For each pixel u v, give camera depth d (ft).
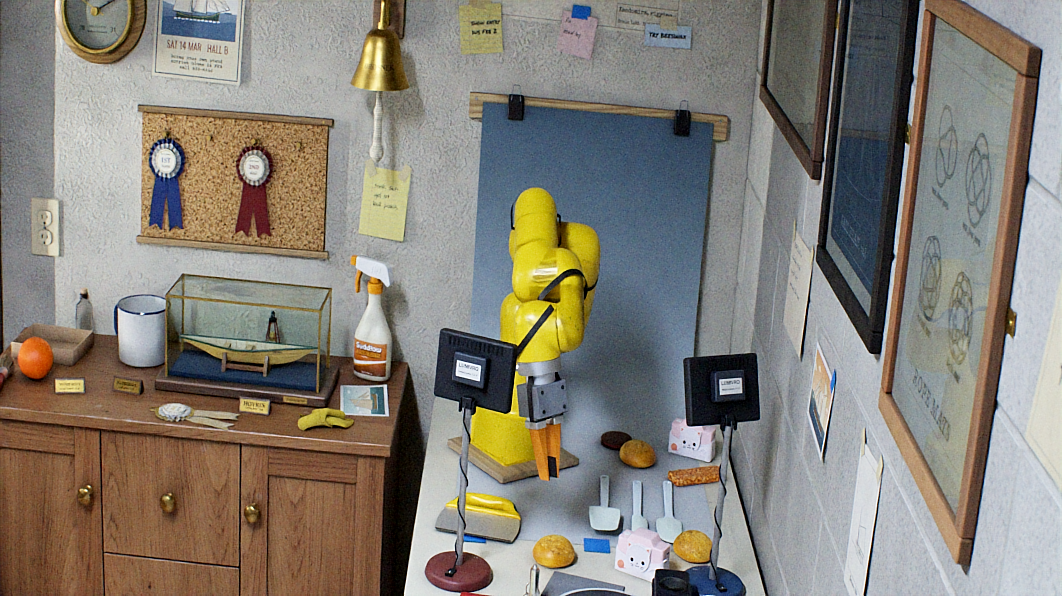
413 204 11.024
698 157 10.848
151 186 10.949
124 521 10.063
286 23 10.702
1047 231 4.638
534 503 9.704
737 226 11.061
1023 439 4.775
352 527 10.093
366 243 11.095
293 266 11.137
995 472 5.005
